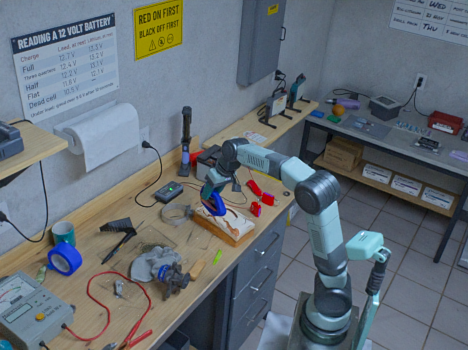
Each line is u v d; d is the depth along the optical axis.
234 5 2.326
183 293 1.660
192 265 1.777
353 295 2.903
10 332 1.401
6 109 1.454
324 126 3.227
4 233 1.624
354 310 1.589
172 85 2.133
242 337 2.350
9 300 1.492
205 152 2.214
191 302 1.630
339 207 3.644
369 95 3.605
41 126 1.592
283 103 2.789
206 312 2.190
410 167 3.677
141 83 1.947
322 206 1.252
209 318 2.198
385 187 3.492
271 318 1.825
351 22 3.437
